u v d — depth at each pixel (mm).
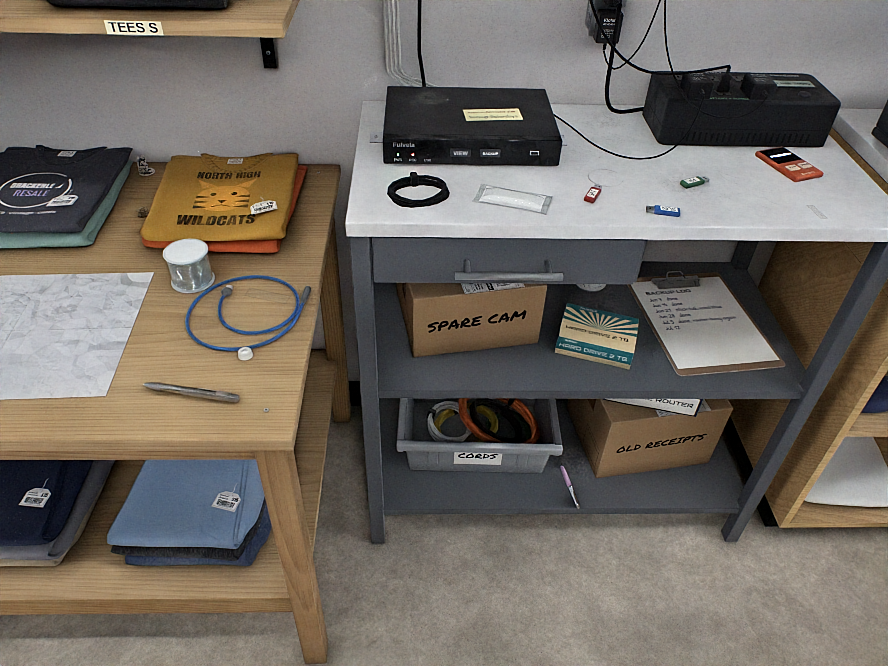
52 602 1284
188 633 1479
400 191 1120
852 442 1757
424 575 1593
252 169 1361
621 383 1342
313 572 1249
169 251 1115
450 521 1701
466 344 1384
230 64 1329
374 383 1286
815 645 1497
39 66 1323
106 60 1318
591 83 1369
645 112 1334
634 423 1532
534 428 1694
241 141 1434
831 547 1676
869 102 1408
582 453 1705
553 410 1634
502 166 1192
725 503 1608
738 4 1276
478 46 1316
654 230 1070
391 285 1552
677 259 1660
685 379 1355
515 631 1502
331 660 1445
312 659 1423
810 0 1275
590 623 1519
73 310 1092
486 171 1177
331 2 1258
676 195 1135
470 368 1362
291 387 983
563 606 1547
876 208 1121
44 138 1420
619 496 1614
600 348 1359
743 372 1374
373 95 1375
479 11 1274
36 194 1265
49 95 1361
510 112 1232
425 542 1656
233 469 1380
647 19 1291
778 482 1613
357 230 1057
